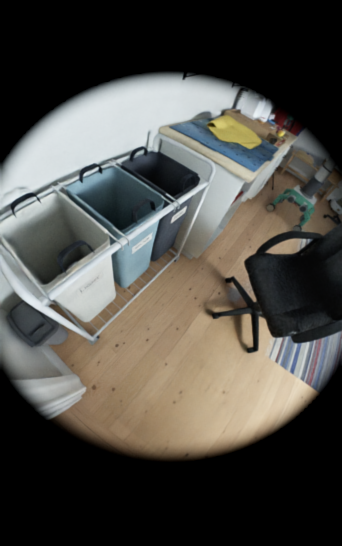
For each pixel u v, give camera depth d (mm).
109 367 1021
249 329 1325
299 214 2375
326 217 2568
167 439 871
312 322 840
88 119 577
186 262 1533
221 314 1251
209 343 1215
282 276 970
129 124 739
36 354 769
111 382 981
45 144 519
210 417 972
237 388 1088
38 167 557
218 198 985
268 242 1012
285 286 929
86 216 564
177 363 1109
